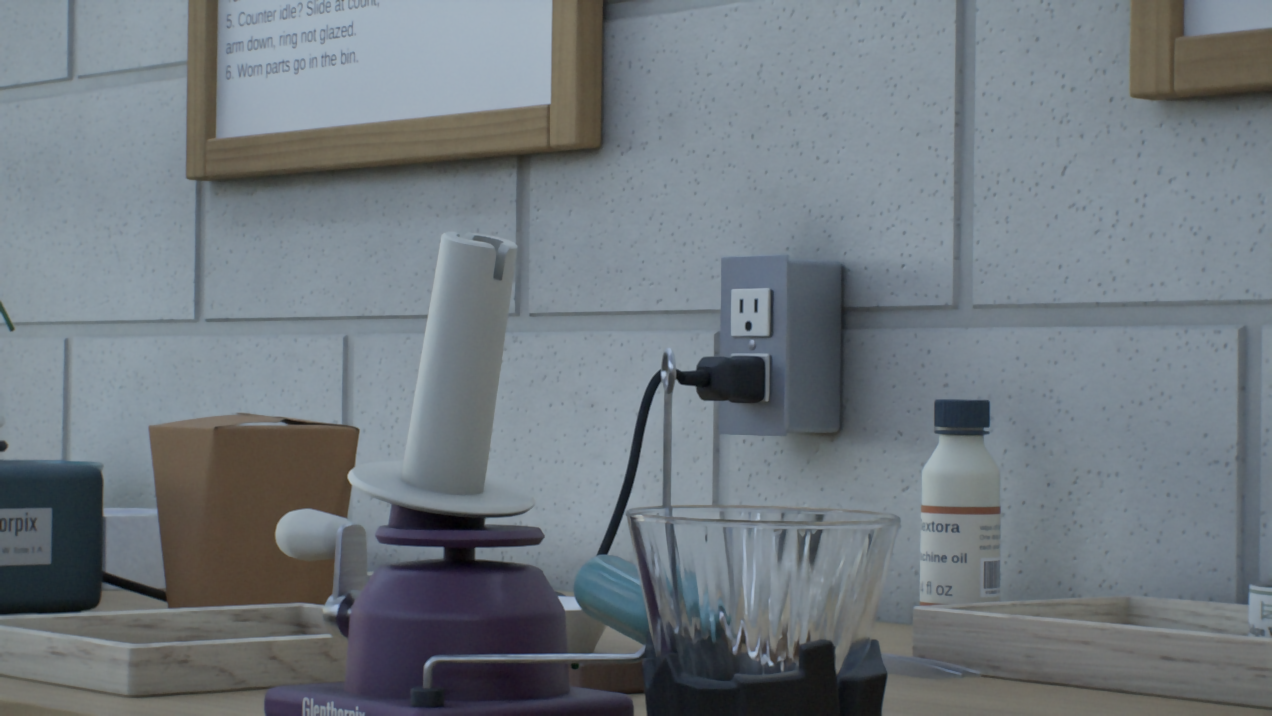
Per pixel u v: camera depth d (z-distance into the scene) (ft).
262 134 7.209
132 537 6.236
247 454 5.084
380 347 6.938
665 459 3.475
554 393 6.436
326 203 7.120
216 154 7.363
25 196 8.253
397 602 3.517
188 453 5.141
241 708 3.980
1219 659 4.216
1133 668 4.336
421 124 6.704
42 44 8.192
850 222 5.744
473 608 3.497
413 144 6.726
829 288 5.723
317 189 7.151
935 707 4.109
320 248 7.136
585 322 6.375
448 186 6.747
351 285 7.034
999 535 5.210
